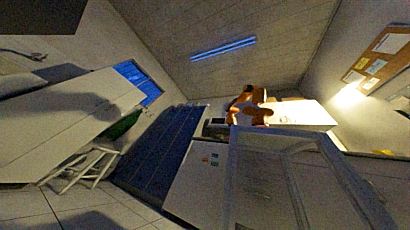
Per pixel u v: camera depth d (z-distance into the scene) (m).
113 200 0.834
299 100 1.609
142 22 1.709
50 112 0.780
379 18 0.806
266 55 1.748
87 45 1.295
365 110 0.938
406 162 0.632
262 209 0.668
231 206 0.299
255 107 0.803
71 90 0.879
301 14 1.262
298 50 1.590
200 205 0.758
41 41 0.998
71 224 0.510
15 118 0.661
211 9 1.393
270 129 0.483
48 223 0.485
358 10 0.949
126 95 1.277
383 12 0.782
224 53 1.867
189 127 1.588
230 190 0.329
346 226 0.529
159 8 1.502
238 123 1.946
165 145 1.443
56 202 0.645
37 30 0.275
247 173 0.852
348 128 1.108
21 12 0.219
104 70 1.091
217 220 0.670
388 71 0.760
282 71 1.930
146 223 0.652
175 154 1.263
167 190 0.962
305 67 1.783
